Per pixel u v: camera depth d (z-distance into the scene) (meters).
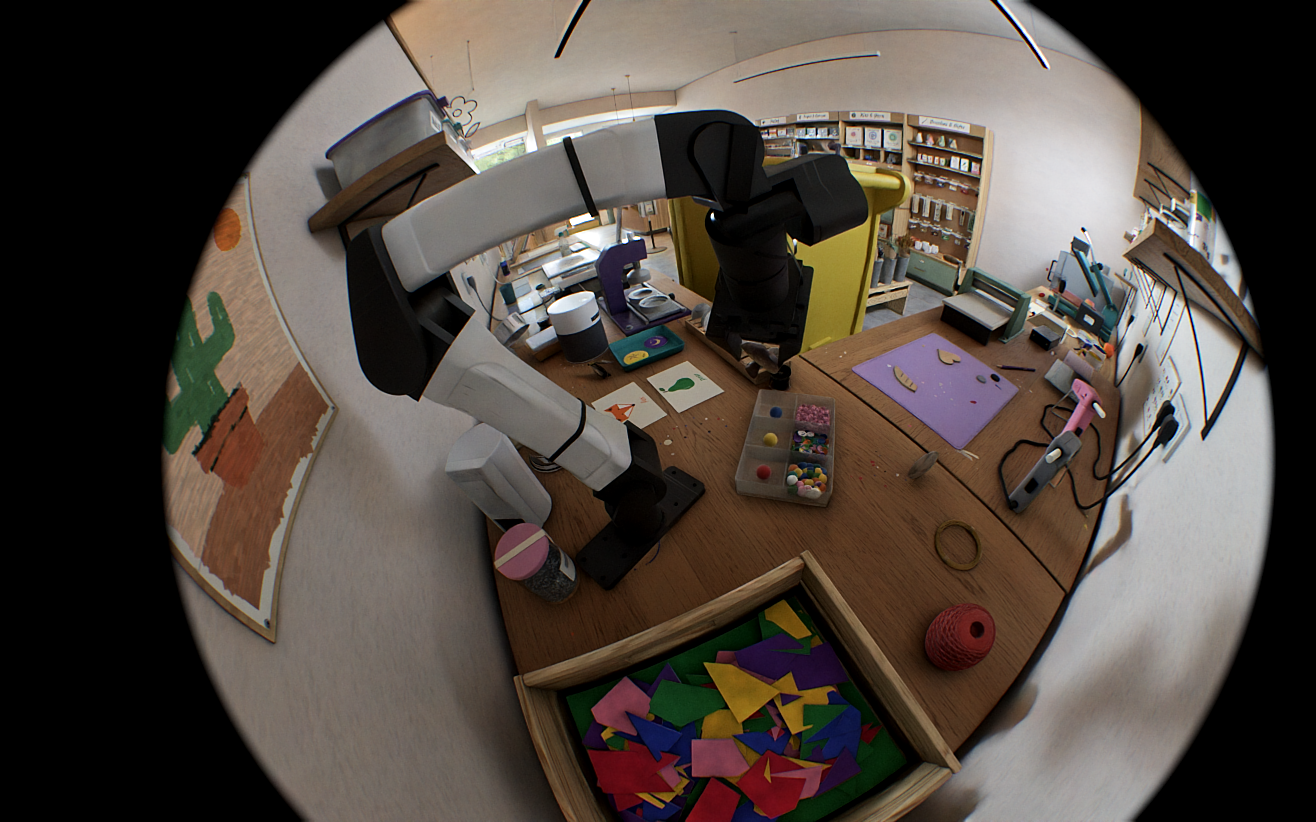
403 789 0.070
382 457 0.263
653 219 5.293
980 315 0.700
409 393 0.177
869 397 0.596
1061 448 0.299
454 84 1.279
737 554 0.419
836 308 1.466
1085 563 0.321
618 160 0.138
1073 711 0.119
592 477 0.317
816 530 0.431
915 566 0.378
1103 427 0.490
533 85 2.430
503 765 0.187
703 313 0.796
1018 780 0.105
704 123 0.130
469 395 0.217
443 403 0.208
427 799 0.081
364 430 0.238
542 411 0.256
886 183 0.943
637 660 0.286
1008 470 0.455
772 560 0.409
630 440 0.361
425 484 0.347
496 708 0.247
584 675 0.258
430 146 0.158
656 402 0.629
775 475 0.496
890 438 0.525
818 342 1.536
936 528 0.409
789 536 0.429
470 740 0.175
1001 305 0.766
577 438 0.287
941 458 0.487
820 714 0.233
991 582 0.342
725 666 0.268
